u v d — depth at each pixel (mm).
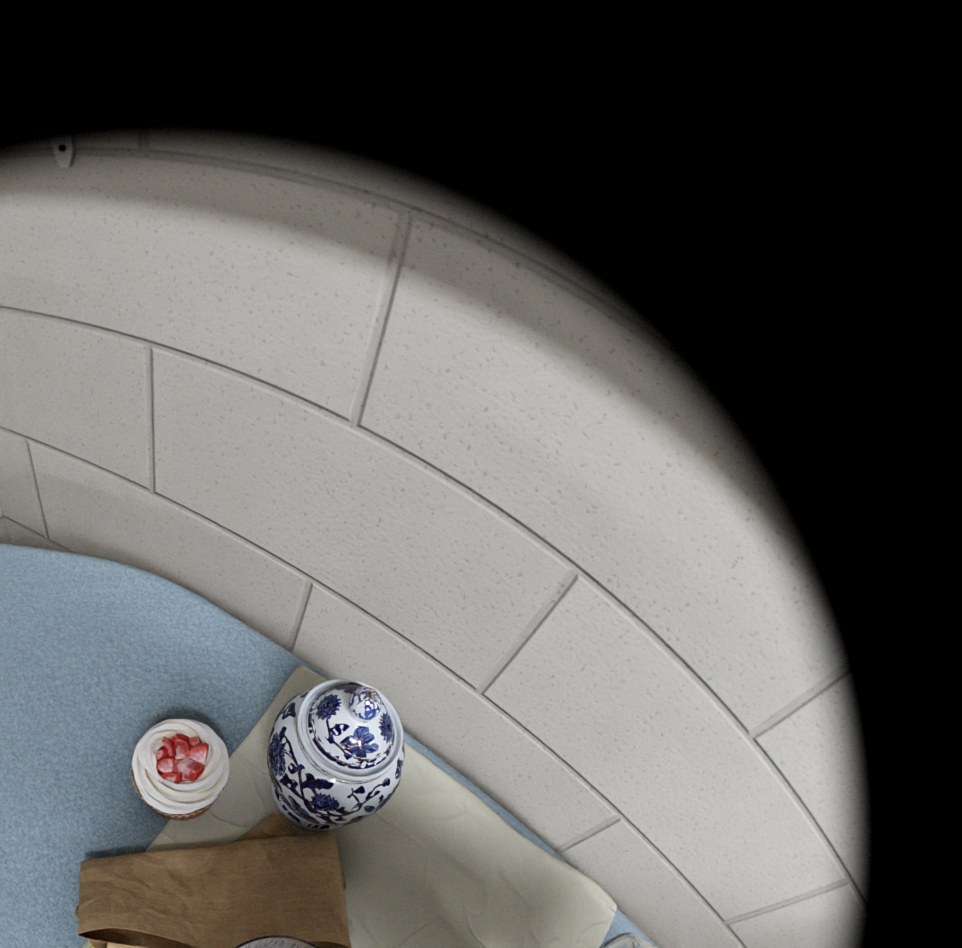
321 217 242
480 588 454
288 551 580
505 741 584
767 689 288
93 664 488
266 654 491
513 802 651
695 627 313
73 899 437
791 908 385
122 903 384
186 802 415
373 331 310
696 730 376
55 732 472
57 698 480
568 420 271
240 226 278
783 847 358
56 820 452
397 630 571
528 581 410
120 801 456
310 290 306
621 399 229
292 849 424
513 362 264
